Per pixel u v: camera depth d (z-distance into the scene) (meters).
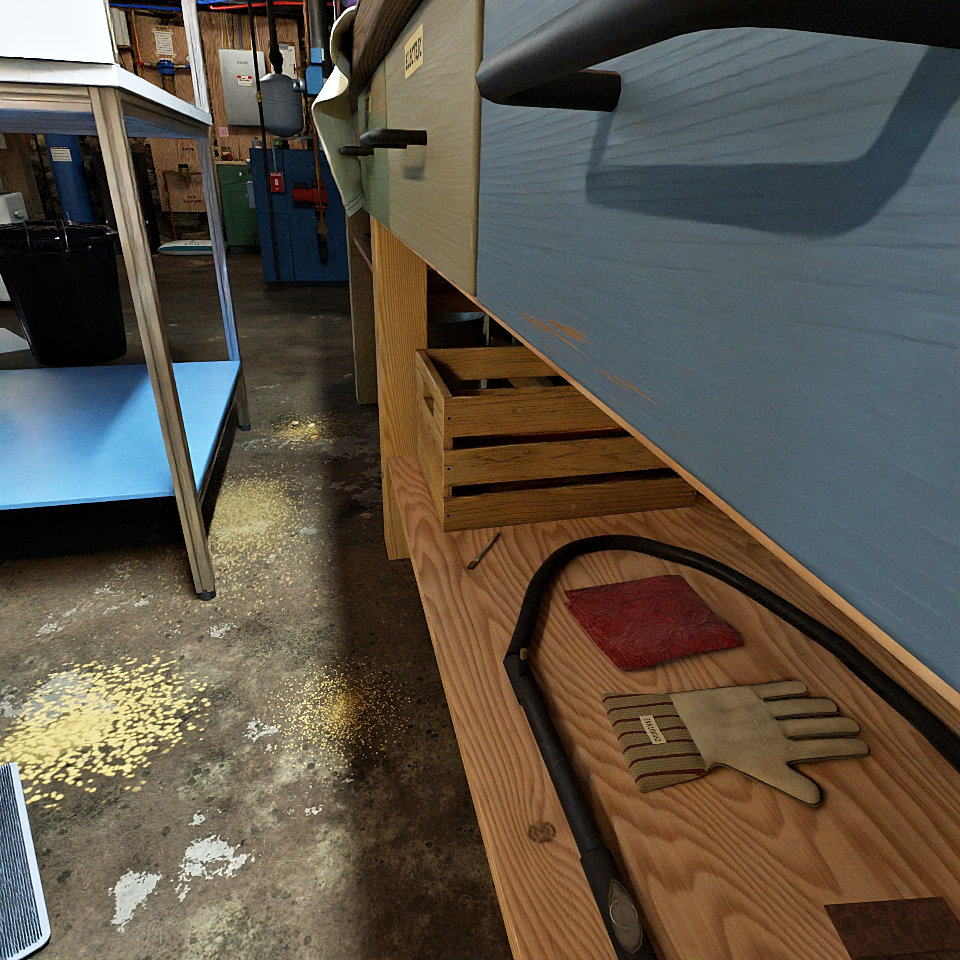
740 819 0.540
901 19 0.065
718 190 0.119
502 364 1.134
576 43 0.090
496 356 1.125
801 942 0.452
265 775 0.841
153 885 0.706
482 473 0.925
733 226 0.116
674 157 0.133
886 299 0.085
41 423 1.348
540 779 0.571
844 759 0.599
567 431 1.041
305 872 0.726
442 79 0.349
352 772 0.849
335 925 0.675
